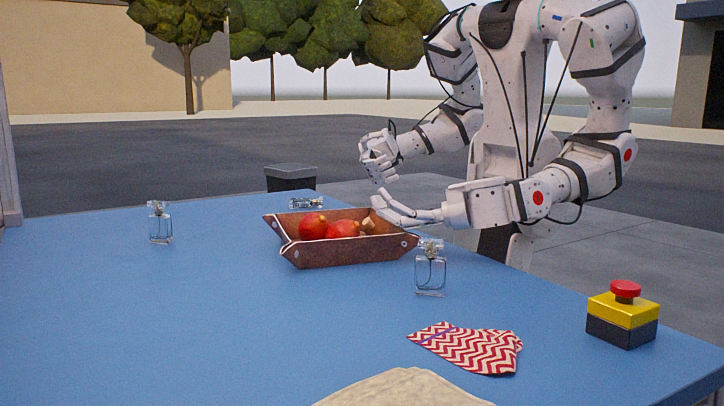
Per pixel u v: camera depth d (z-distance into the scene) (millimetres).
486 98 1303
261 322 797
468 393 559
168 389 621
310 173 3586
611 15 1039
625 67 1067
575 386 629
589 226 4372
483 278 980
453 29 1345
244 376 649
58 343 730
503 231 1331
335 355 700
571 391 618
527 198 1015
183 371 660
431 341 734
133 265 1047
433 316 819
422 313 829
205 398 603
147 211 1494
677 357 696
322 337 750
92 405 589
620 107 1120
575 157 1171
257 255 1110
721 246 3835
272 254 1117
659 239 4006
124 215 1448
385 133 1490
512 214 1007
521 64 1199
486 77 1287
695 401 652
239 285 944
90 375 650
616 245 3853
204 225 1347
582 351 712
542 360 688
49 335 754
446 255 1113
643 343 729
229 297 890
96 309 841
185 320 803
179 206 1557
